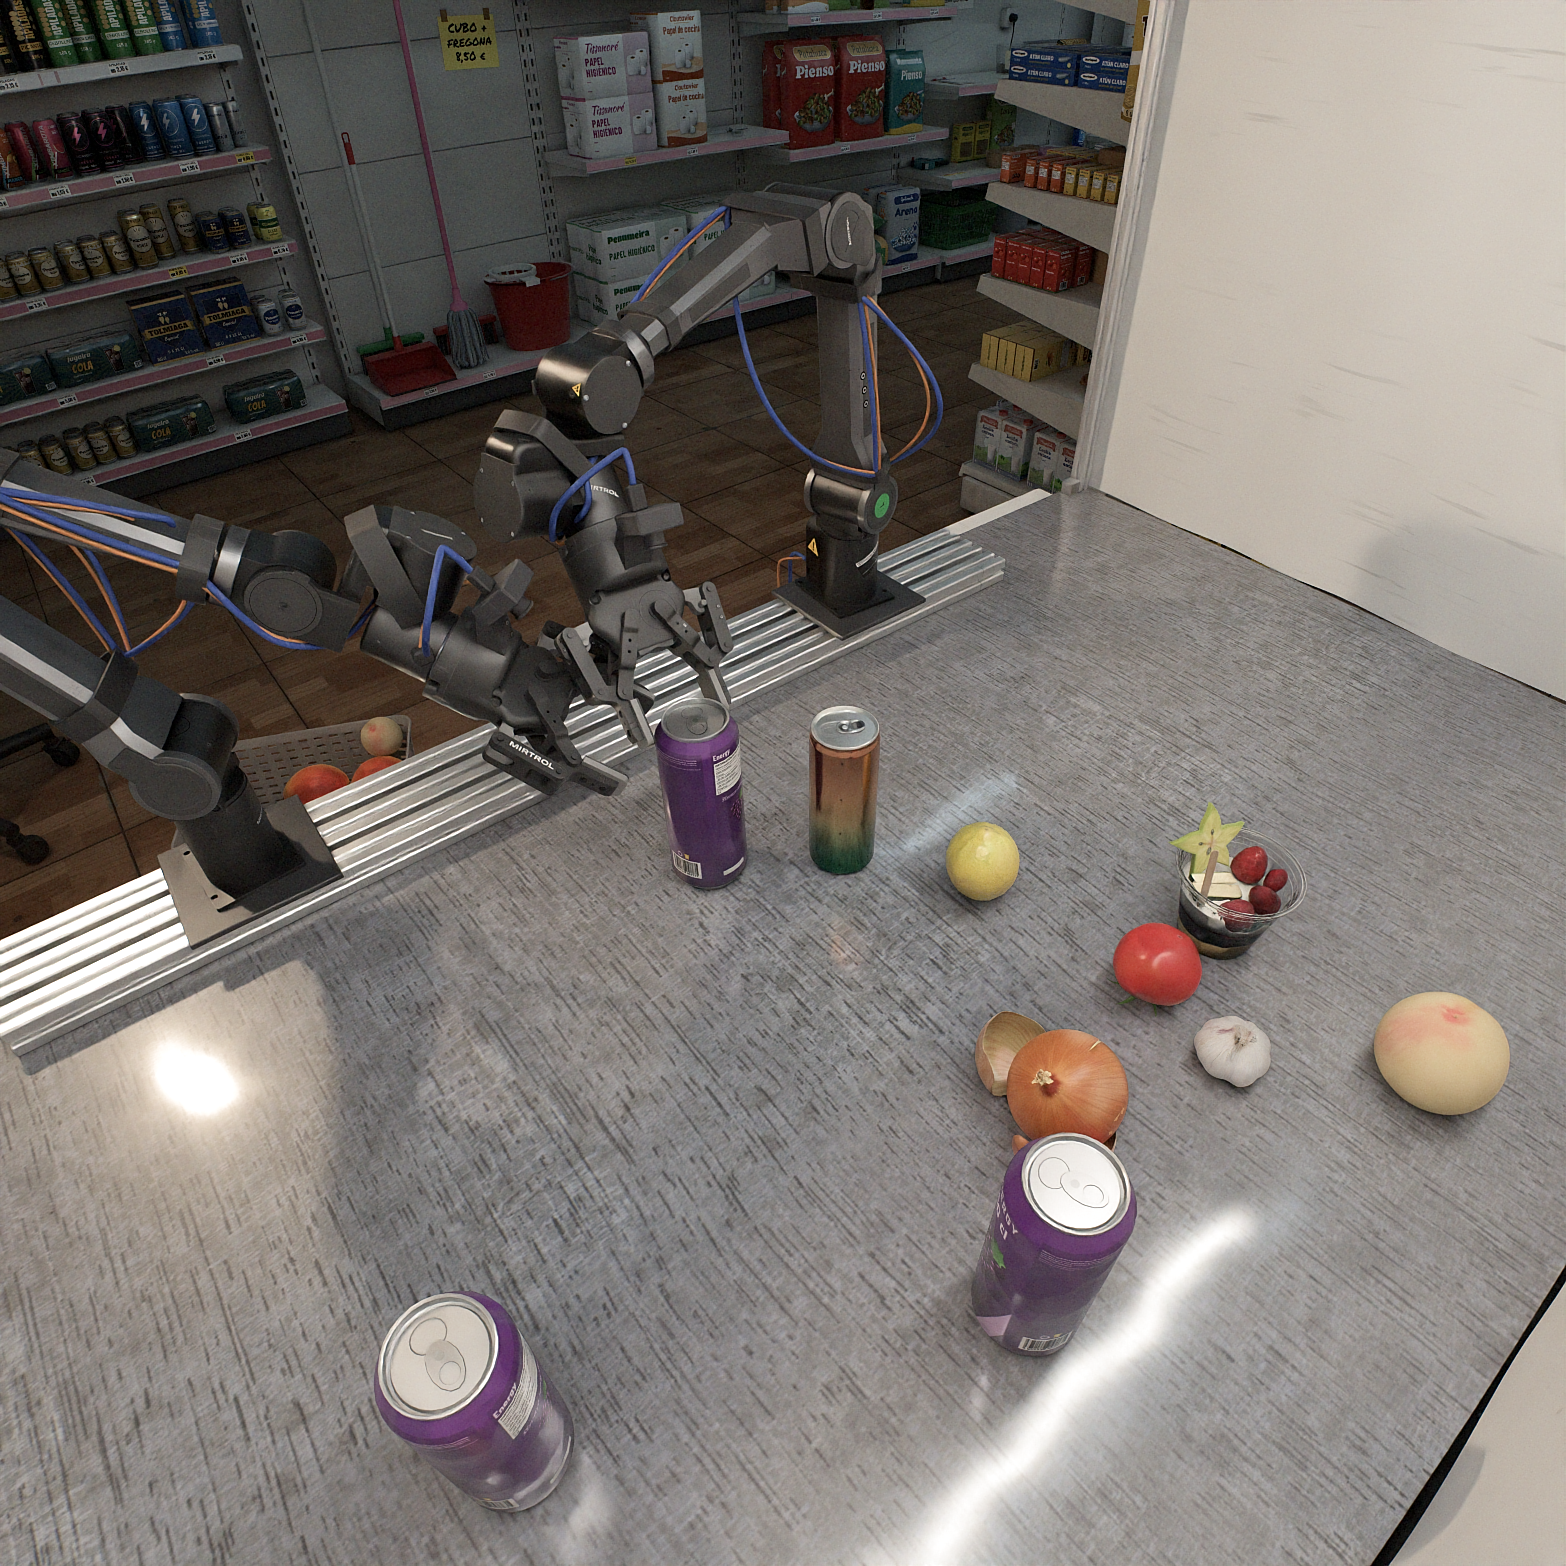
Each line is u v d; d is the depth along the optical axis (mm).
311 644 676
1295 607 1151
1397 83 884
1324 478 1116
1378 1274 582
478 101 3540
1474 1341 549
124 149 2869
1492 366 928
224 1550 486
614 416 704
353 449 3567
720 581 2779
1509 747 953
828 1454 521
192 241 3108
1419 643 1092
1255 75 981
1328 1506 492
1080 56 2174
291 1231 618
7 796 2154
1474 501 994
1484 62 821
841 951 783
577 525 729
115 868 1978
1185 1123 664
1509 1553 351
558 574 2831
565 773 700
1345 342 1031
